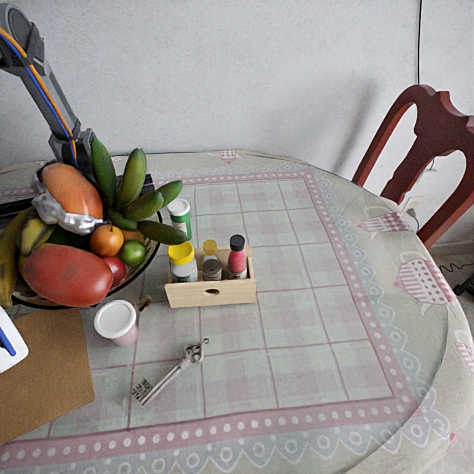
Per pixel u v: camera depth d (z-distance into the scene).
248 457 0.454
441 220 0.704
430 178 1.195
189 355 0.533
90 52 0.765
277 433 0.474
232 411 0.493
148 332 0.580
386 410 0.496
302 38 0.795
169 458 0.452
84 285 0.432
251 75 0.850
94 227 0.527
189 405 0.499
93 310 0.609
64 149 0.666
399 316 0.606
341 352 0.558
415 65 0.880
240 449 0.460
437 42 0.840
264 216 0.787
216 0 0.715
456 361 0.546
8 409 0.485
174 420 0.484
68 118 0.597
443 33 0.824
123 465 0.446
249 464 0.448
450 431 0.482
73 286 0.427
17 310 0.608
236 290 0.570
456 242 1.577
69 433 0.472
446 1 0.769
